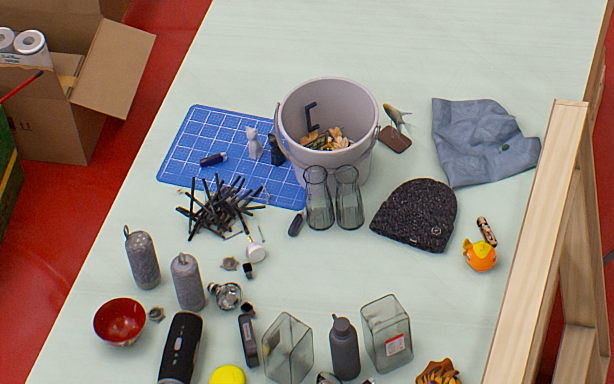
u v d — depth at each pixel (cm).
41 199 561.8
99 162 572.6
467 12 497.8
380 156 458.6
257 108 473.1
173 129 468.5
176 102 475.8
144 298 427.2
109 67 561.2
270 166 457.1
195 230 441.7
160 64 605.2
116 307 419.5
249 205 447.9
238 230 441.9
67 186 565.4
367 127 451.6
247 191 442.1
